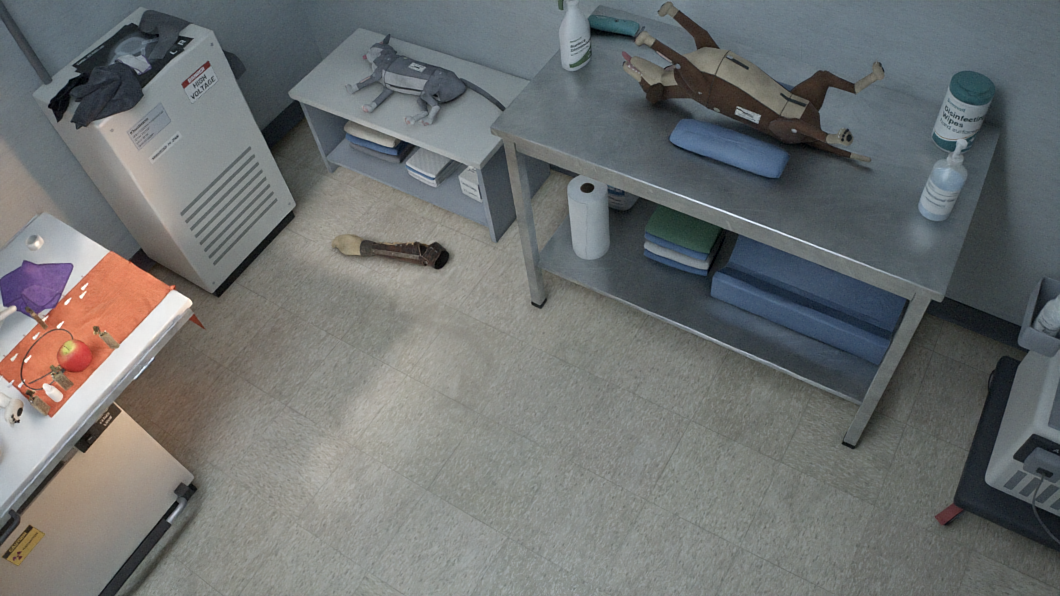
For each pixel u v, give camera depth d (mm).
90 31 2550
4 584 1937
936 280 1742
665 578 2256
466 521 2418
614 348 2729
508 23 2772
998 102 1981
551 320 2821
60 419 1824
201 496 2545
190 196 2694
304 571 2368
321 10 3304
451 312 2884
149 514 2353
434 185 3112
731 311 2484
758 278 2520
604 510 2396
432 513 2443
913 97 2091
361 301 2954
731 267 2556
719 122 2100
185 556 2426
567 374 2687
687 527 2338
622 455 2496
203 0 2901
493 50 2921
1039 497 2014
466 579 2312
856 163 1970
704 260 2518
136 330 1960
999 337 2581
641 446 2507
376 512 2462
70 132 2475
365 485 2519
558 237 2728
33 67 2386
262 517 2484
